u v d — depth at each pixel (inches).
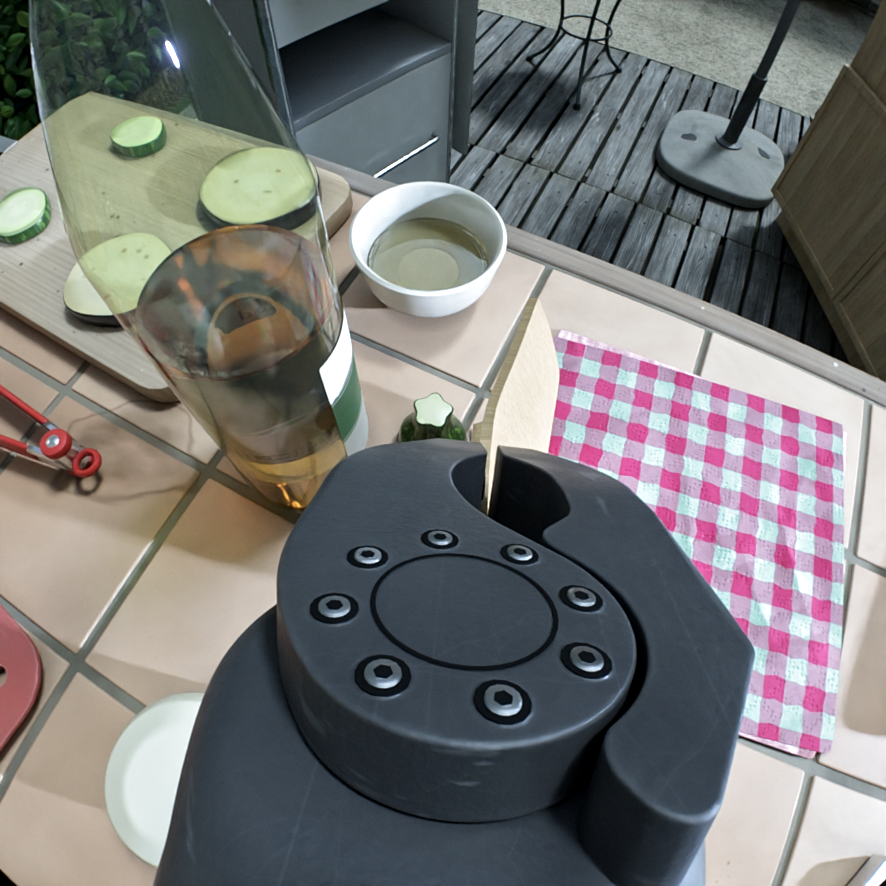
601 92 78.88
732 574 10.40
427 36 40.83
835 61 91.58
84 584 9.97
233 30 31.54
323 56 39.06
